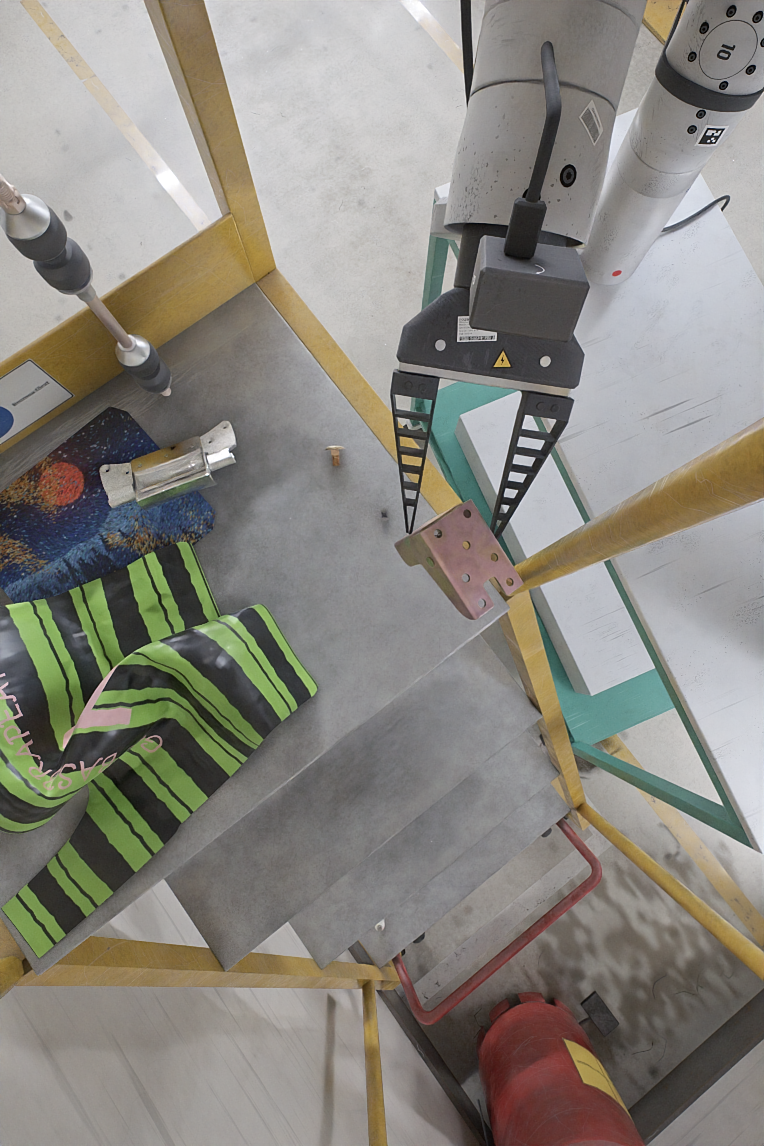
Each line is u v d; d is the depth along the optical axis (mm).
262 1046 831
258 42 1775
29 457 548
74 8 1790
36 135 1729
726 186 1706
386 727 761
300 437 553
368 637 528
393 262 1672
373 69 1762
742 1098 1235
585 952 1410
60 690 478
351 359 1630
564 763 940
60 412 551
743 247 1678
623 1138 1001
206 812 506
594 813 1106
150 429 552
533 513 1236
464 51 268
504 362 295
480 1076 1318
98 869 491
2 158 1718
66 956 529
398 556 538
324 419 555
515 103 236
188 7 344
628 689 1283
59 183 1707
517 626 585
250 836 742
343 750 757
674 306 739
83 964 540
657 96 519
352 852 740
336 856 739
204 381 559
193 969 672
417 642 528
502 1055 1245
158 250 1677
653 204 612
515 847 1218
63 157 1719
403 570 536
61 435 551
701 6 448
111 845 492
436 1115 1182
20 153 1720
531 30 226
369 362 1629
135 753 507
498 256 213
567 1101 1066
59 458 547
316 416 555
